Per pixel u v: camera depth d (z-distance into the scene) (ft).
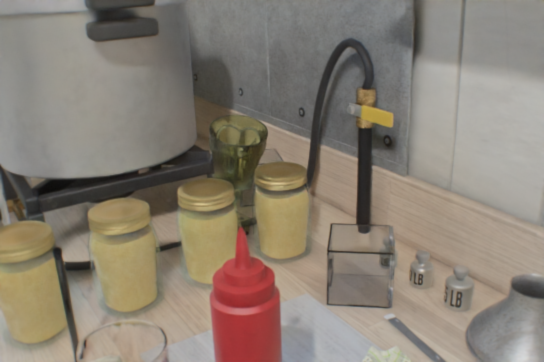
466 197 2.472
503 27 2.133
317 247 2.758
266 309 1.380
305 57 3.177
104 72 2.471
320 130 3.208
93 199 2.640
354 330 2.117
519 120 2.163
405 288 2.389
